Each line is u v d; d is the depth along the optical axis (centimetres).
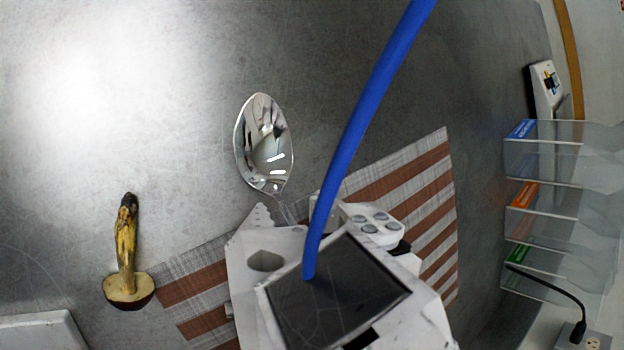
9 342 8.2
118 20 12.7
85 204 12.9
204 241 17.0
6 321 8.6
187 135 16.0
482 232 35.8
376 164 23.2
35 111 10.6
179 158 15.8
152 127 14.8
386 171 23.8
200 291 16.8
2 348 7.9
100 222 13.5
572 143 25.7
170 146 15.5
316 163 20.6
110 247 13.8
